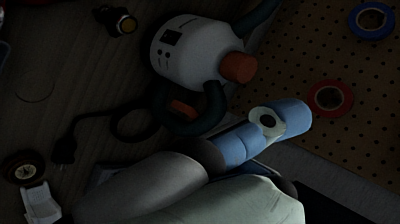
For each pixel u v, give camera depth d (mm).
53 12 333
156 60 438
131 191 61
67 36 363
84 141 472
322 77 449
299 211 69
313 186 460
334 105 434
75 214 58
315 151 444
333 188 440
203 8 503
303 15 476
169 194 62
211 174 77
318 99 407
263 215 62
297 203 70
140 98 512
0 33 301
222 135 87
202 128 412
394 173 371
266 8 405
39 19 325
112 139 514
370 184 408
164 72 445
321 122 444
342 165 417
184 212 58
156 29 431
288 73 484
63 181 480
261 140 91
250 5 548
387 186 375
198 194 65
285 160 494
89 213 57
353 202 419
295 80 476
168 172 67
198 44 392
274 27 507
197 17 430
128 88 482
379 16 330
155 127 561
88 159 497
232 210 61
